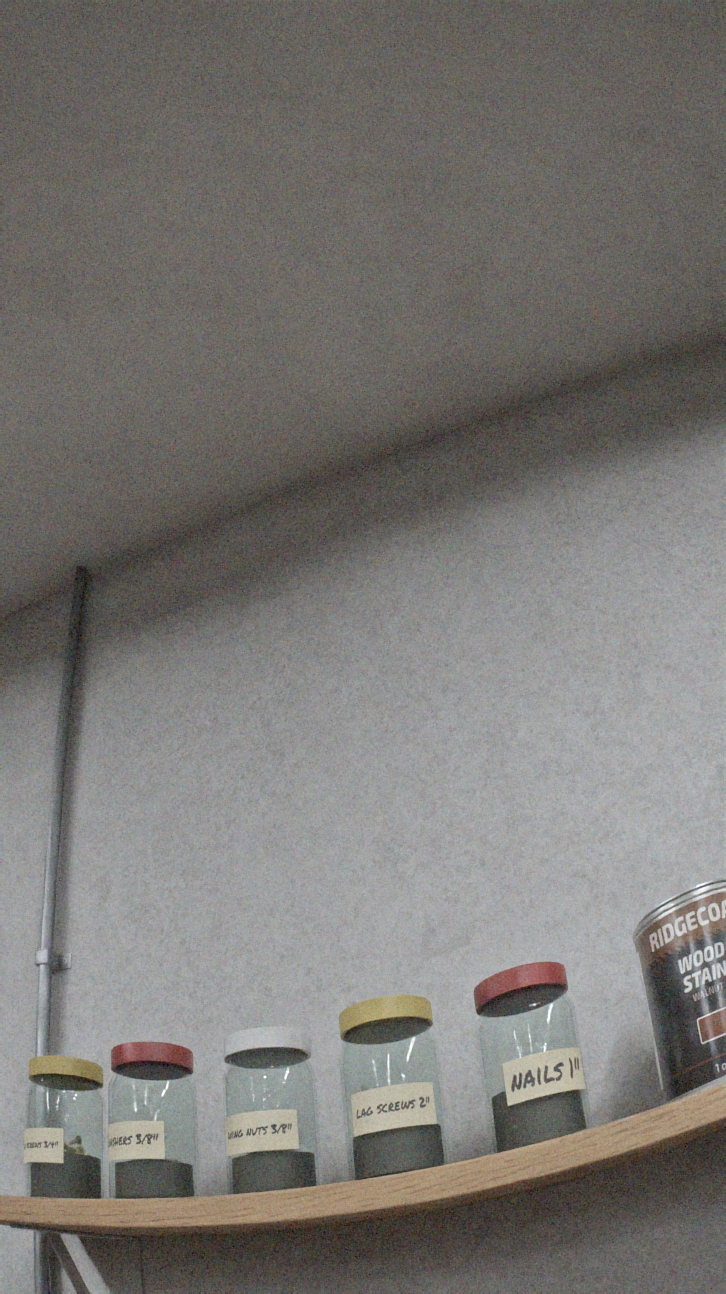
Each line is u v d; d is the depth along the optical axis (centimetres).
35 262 77.9
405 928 75.8
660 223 83.2
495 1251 59.3
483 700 84.4
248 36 64.7
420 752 84.0
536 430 99.2
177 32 63.2
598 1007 66.4
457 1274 59.3
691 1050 47.9
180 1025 78.2
